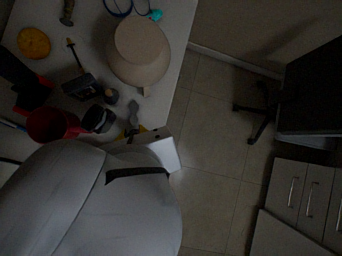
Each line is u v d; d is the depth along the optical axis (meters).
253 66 1.488
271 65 1.427
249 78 1.565
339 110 0.693
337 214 0.967
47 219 0.094
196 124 1.472
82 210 0.103
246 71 1.563
